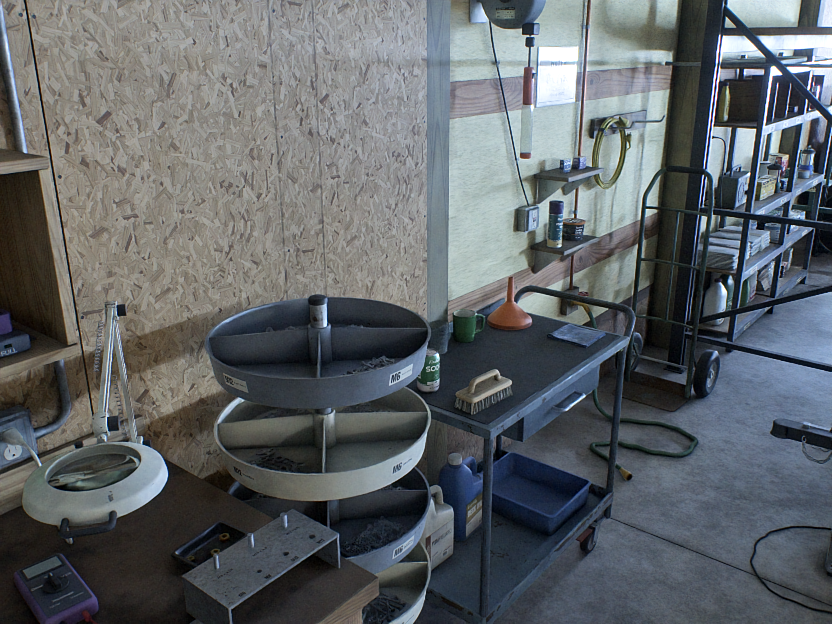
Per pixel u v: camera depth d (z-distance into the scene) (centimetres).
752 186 437.4
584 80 345.2
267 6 187.0
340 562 143.8
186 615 130.9
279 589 136.9
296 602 133.7
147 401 183.6
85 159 159.4
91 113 158.3
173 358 186.8
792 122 471.9
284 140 199.9
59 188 156.4
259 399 158.3
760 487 330.1
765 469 343.8
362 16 212.5
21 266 138.5
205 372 195.4
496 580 244.9
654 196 443.4
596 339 260.2
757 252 500.9
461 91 279.4
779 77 519.6
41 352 132.4
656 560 284.6
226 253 192.8
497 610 227.8
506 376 233.5
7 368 127.0
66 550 147.8
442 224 263.6
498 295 329.6
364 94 219.4
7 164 120.4
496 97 297.6
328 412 182.8
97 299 168.0
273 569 130.6
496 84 295.8
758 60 459.5
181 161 177.3
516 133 314.7
